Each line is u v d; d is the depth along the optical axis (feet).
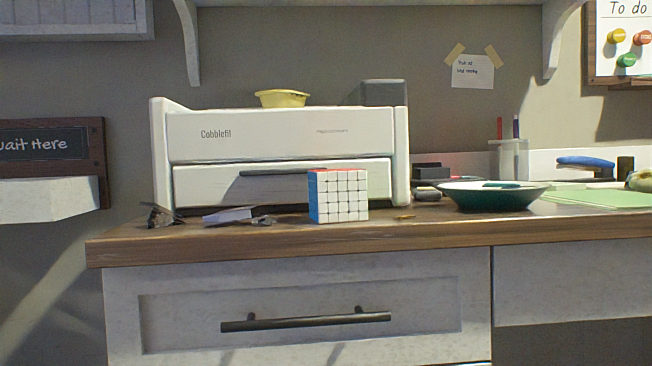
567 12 3.203
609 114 3.565
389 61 3.380
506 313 1.842
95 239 1.593
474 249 1.812
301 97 2.828
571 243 1.849
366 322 1.697
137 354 1.715
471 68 3.434
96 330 3.305
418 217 1.833
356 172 1.760
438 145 3.454
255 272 1.737
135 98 3.230
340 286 1.798
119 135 3.235
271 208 2.122
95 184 3.129
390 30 3.367
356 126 2.089
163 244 1.609
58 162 3.152
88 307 3.289
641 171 2.419
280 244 1.647
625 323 3.639
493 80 3.457
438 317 1.844
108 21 3.144
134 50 3.209
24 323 3.255
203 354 1.738
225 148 2.051
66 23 3.120
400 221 1.745
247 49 3.280
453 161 3.419
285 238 1.647
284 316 1.785
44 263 3.242
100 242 1.588
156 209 1.796
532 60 3.481
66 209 2.692
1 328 3.243
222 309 1.761
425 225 1.693
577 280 1.861
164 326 1.744
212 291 1.753
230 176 2.054
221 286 1.728
